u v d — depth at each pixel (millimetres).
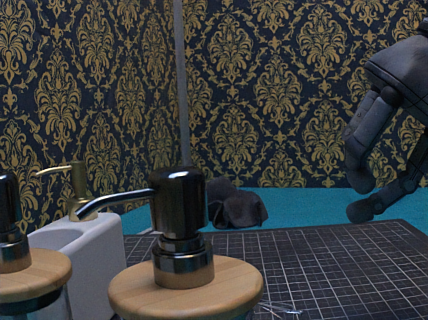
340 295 473
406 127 1021
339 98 1074
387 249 607
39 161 711
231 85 1173
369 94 382
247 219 831
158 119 1109
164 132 1139
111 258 452
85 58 829
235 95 1173
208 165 1227
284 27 1101
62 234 434
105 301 428
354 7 1028
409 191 360
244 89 1162
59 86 759
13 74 649
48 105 732
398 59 319
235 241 710
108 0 895
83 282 386
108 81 905
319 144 1108
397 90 315
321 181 1118
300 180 1138
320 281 519
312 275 541
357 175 355
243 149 1184
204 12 1174
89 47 840
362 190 352
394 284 482
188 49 1205
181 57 1195
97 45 865
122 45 952
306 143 1120
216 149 1212
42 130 718
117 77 936
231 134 1191
